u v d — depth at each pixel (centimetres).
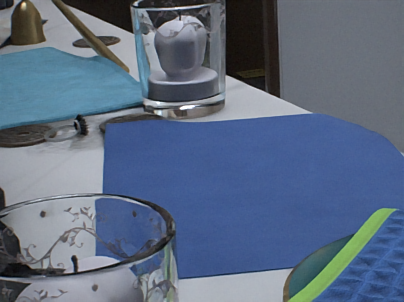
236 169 49.1
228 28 284.9
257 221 42.5
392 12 166.6
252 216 43.0
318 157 50.5
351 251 32.6
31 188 47.6
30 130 56.6
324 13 169.9
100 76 68.6
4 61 75.6
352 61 170.9
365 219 42.2
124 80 66.9
